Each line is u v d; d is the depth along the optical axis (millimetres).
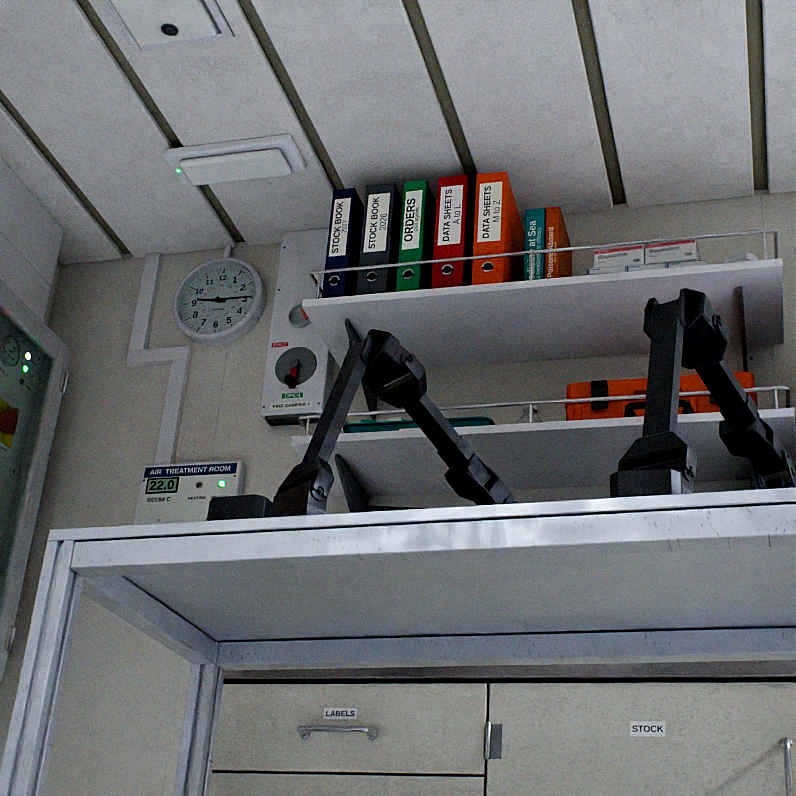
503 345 2767
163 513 2852
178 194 3004
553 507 1464
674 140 2710
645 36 2444
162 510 2856
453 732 1961
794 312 2709
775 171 2780
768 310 2570
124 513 2921
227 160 2809
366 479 2694
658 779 1851
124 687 2720
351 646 1943
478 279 2631
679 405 2418
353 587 1741
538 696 1952
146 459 2973
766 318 2598
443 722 1972
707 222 2867
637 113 2642
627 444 2459
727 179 2816
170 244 3196
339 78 2608
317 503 1814
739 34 2423
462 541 1481
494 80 2582
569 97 2612
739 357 2695
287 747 2020
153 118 2780
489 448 2517
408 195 2780
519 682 1990
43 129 2821
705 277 2479
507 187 2740
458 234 2693
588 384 2538
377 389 2089
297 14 2454
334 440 1904
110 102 2724
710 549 1423
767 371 2664
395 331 2745
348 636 1948
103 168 2933
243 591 1788
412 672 2011
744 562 1558
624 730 1895
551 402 2457
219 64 2595
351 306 2665
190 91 2675
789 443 2408
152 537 1619
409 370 2013
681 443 1690
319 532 1544
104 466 2995
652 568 1597
